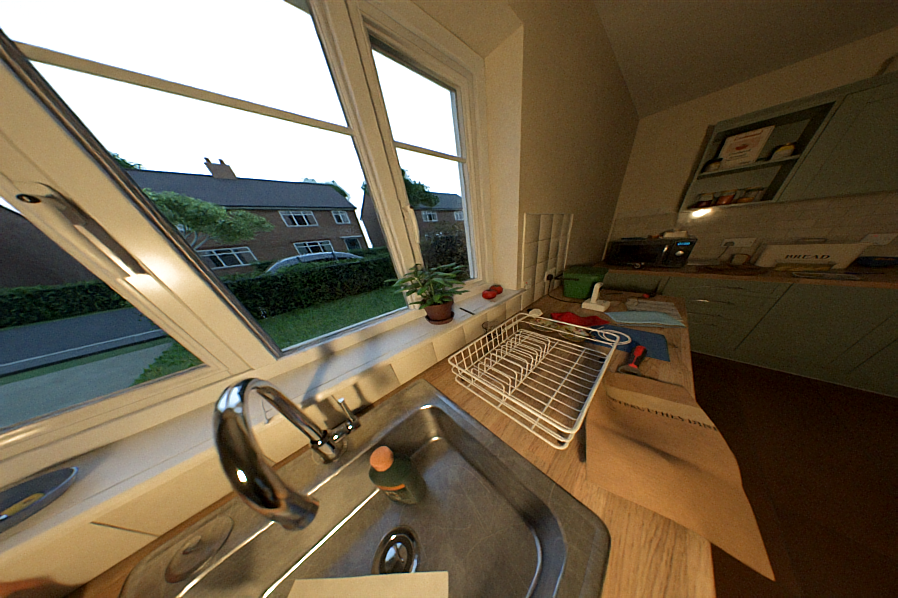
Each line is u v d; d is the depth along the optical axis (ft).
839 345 3.658
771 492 2.577
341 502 1.288
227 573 0.937
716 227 5.031
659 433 1.226
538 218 2.819
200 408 1.263
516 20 1.627
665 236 4.999
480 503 1.341
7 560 0.683
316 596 1.045
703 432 1.234
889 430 3.119
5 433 0.919
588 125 3.099
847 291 3.352
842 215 3.910
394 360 1.625
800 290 3.657
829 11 2.655
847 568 1.999
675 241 4.720
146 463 0.946
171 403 1.183
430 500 1.382
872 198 3.657
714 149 4.499
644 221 5.886
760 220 4.556
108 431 1.056
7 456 0.917
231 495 1.158
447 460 1.617
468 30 1.669
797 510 2.406
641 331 2.388
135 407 1.132
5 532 0.740
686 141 4.759
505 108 2.032
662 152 5.081
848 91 2.994
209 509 1.103
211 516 1.064
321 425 1.443
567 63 2.247
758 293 4.003
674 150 4.939
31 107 0.727
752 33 2.877
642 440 1.154
